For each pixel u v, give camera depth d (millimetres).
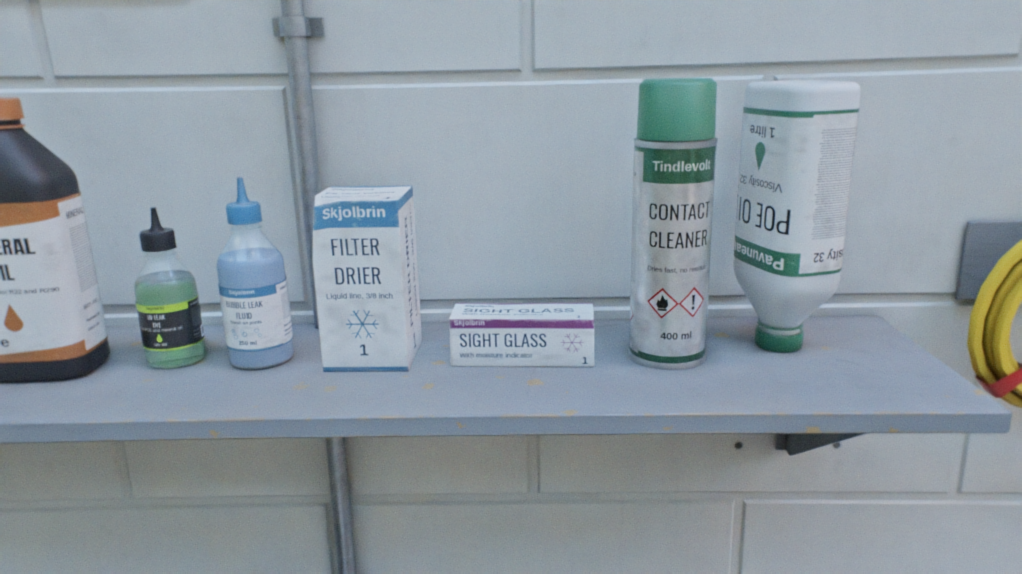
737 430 578
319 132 742
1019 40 706
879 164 739
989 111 724
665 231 622
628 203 755
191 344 683
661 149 606
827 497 846
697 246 627
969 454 824
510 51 716
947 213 751
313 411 592
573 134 737
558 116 733
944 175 741
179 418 587
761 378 634
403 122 737
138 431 588
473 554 873
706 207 623
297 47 696
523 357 664
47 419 592
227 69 727
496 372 657
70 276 645
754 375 640
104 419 589
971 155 735
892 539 856
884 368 649
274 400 613
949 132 730
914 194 747
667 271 631
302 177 730
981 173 740
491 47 716
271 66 725
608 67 720
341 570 853
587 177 749
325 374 661
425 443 835
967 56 712
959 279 765
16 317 640
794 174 615
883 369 647
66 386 651
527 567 877
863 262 767
